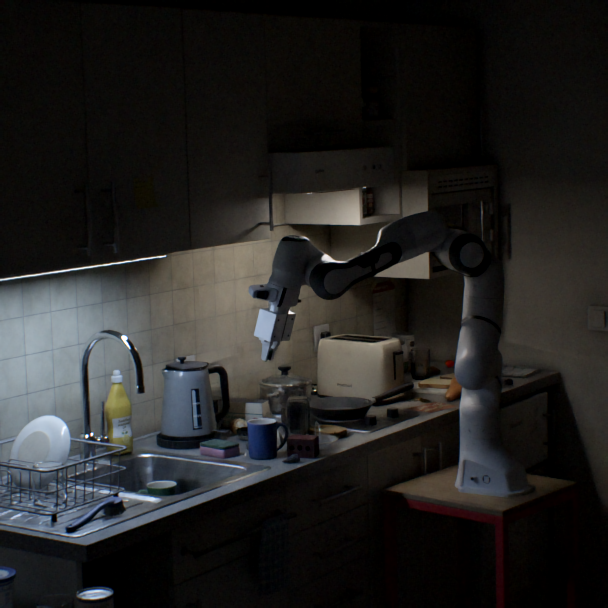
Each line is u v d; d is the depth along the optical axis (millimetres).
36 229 3441
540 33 5026
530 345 5179
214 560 3612
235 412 4309
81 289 4012
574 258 5048
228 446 3962
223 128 4003
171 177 3832
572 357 5093
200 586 3571
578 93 4972
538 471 5024
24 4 3379
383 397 4482
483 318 4024
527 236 5139
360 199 4620
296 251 3879
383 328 5306
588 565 5146
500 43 5115
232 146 4039
